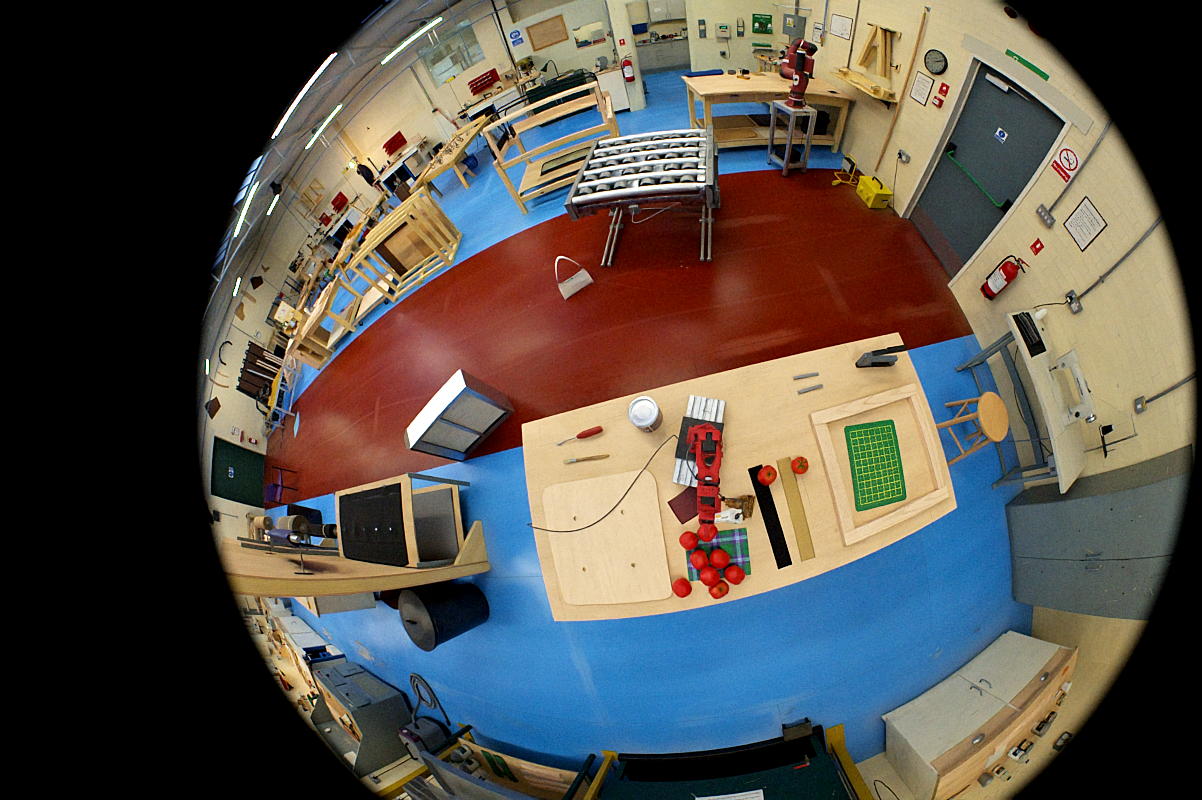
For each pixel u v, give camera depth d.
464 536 1.758
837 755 0.962
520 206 2.622
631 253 2.372
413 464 1.956
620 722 1.304
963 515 1.559
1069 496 0.866
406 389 2.200
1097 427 0.756
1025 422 1.434
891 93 1.495
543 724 1.266
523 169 3.190
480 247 2.678
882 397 0.983
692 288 2.212
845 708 1.227
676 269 2.279
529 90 2.922
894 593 1.474
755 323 2.088
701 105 3.417
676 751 1.203
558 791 0.822
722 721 1.289
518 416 2.008
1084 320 0.772
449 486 1.738
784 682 1.362
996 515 1.507
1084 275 0.669
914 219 2.311
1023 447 1.544
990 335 1.770
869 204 2.393
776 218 2.409
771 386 1.055
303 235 2.888
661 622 1.554
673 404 1.060
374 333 2.562
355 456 2.037
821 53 1.919
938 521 1.577
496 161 1.997
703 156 1.670
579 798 0.819
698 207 2.505
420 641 0.939
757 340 2.048
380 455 2.011
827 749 1.101
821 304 2.107
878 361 0.998
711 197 1.638
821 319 2.069
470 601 1.439
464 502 1.837
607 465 1.012
